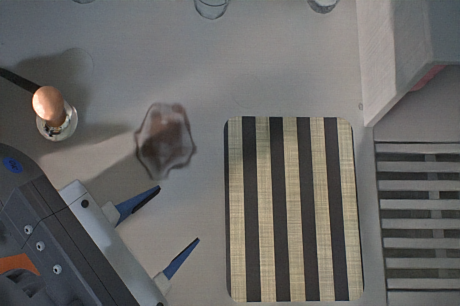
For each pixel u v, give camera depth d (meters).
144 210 0.907
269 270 0.905
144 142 0.930
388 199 0.956
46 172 0.904
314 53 0.999
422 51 0.765
